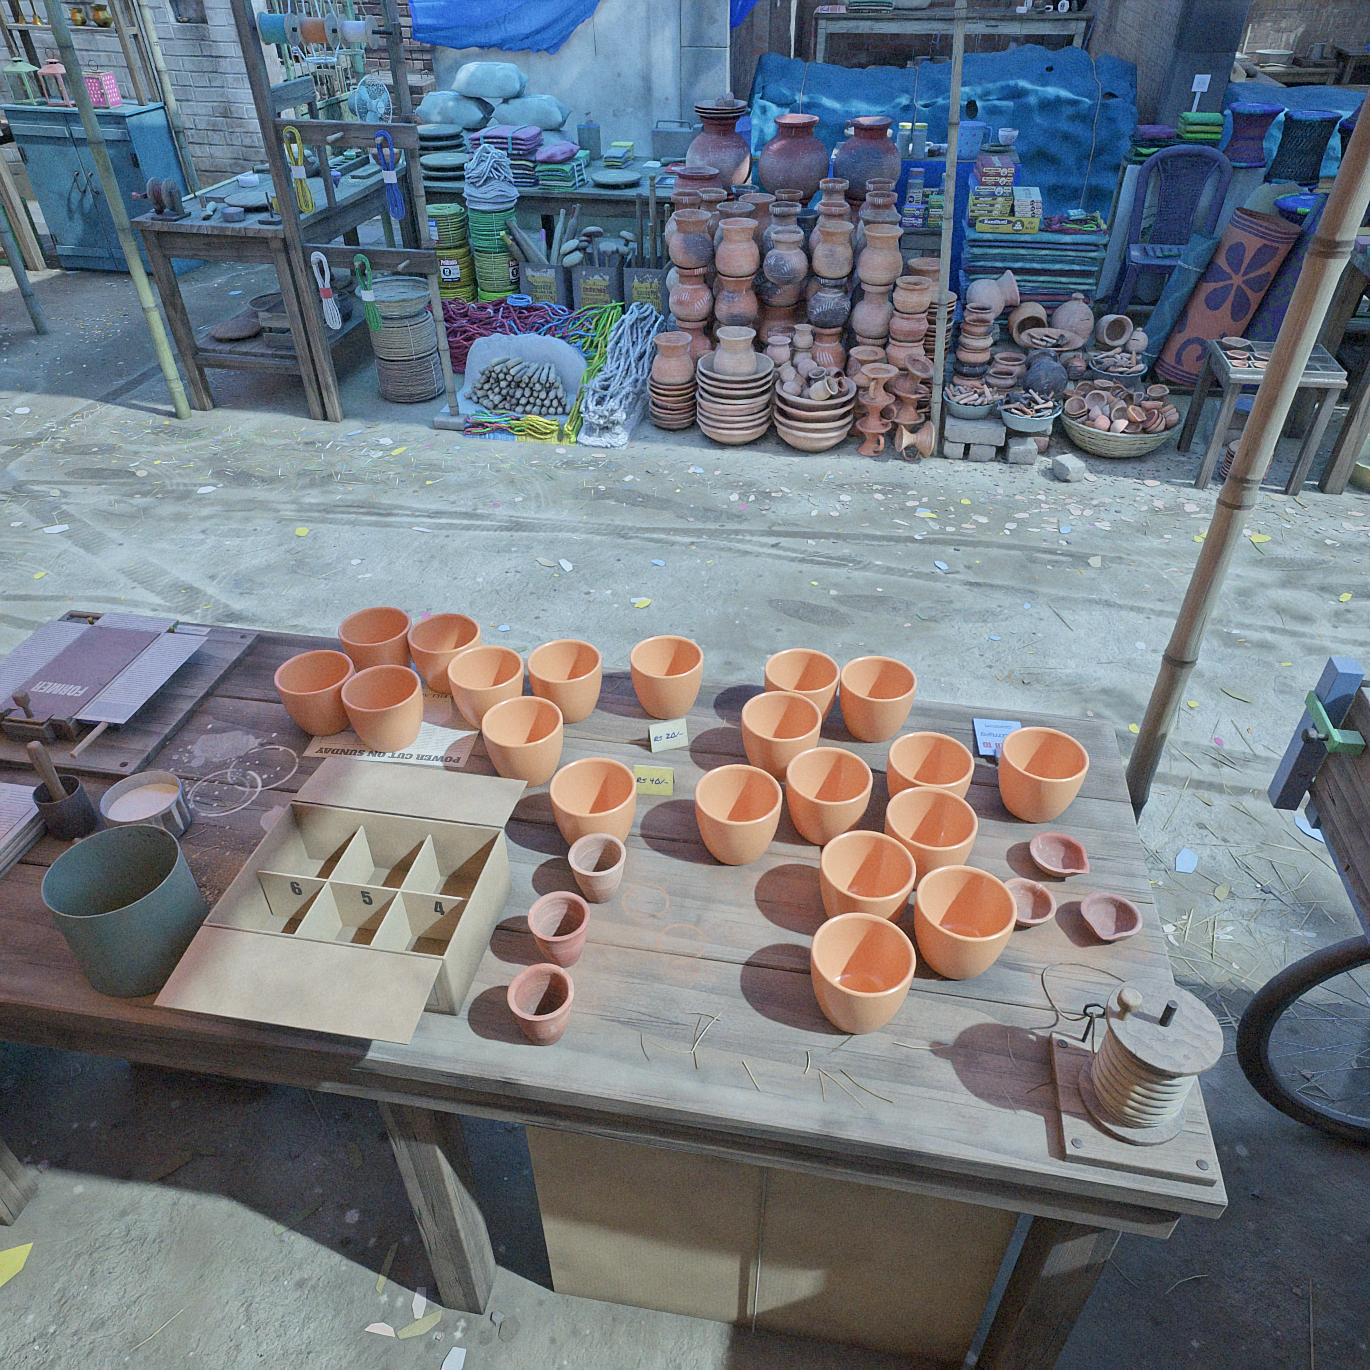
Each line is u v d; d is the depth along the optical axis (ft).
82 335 17.992
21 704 5.196
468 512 12.860
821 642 10.589
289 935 3.938
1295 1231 5.930
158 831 4.227
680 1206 4.853
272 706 5.639
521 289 16.786
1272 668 10.207
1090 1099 3.683
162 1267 5.782
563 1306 5.603
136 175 19.583
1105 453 14.139
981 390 13.859
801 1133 3.714
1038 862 4.585
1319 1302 5.640
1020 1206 3.806
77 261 20.842
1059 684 10.019
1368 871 4.610
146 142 19.559
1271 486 13.362
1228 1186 6.128
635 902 4.528
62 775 4.831
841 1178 3.916
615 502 13.075
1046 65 20.875
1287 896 7.881
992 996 4.140
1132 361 14.788
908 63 28.359
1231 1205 6.041
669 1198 4.824
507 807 4.506
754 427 14.198
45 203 20.240
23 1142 6.363
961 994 4.154
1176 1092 3.432
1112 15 27.312
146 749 5.275
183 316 14.629
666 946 4.337
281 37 12.116
